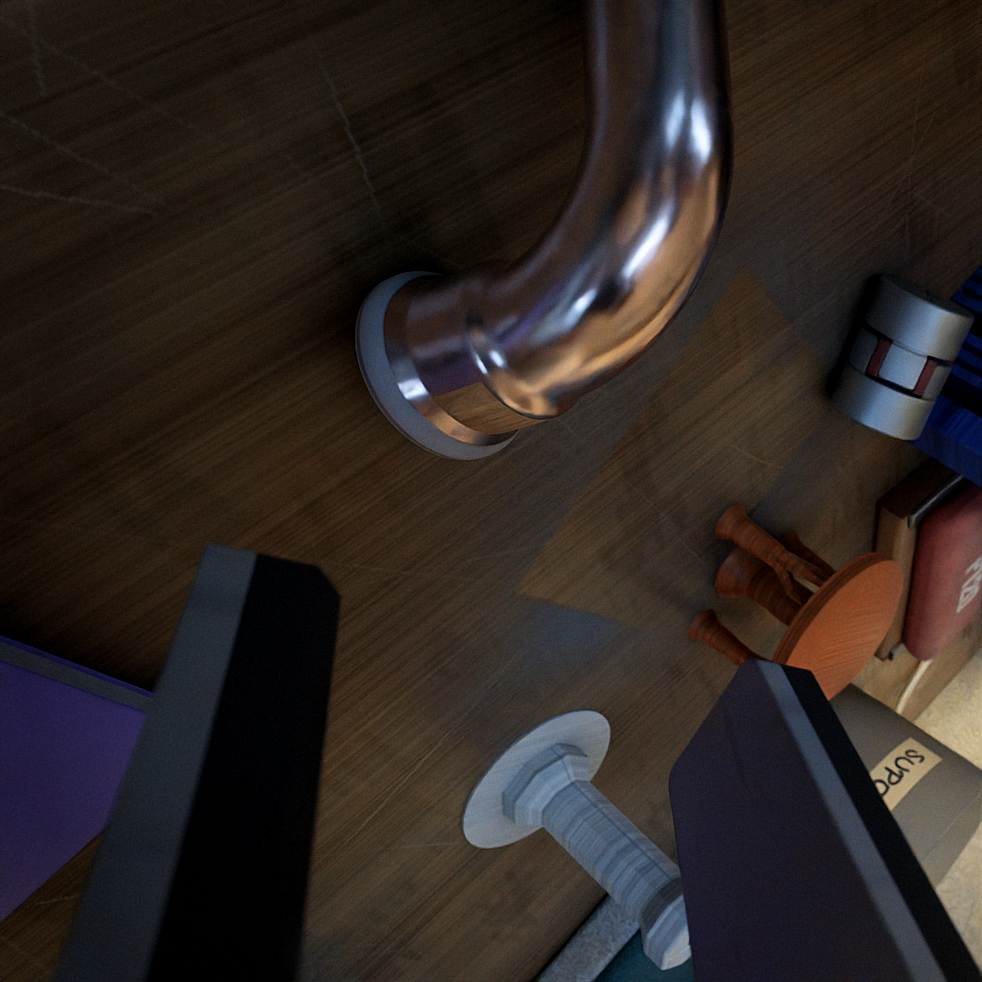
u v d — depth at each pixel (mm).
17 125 99
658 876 241
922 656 412
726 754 88
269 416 140
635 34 121
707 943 82
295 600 61
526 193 153
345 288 138
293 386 140
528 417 138
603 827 248
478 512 186
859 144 215
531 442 186
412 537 176
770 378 241
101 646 140
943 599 375
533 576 211
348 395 148
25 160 101
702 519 254
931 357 255
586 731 269
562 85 147
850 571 250
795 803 76
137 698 145
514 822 257
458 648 205
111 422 123
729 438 242
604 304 124
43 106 100
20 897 141
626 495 221
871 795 77
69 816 140
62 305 111
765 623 327
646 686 284
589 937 347
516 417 138
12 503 119
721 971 79
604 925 348
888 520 344
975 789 379
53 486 122
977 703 639
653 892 237
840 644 262
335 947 233
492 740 235
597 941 346
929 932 65
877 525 354
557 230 123
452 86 133
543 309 124
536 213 156
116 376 120
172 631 148
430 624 193
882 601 270
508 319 126
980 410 297
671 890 237
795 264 221
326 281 135
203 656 53
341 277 136
